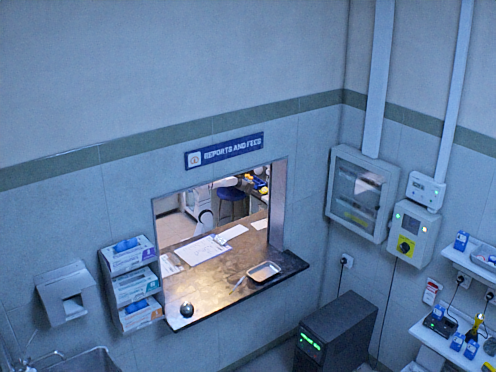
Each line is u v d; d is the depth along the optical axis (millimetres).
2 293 1850
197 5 1950
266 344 3298
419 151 2410
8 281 1851
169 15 1887
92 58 1751
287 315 3316
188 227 4967
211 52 2090
